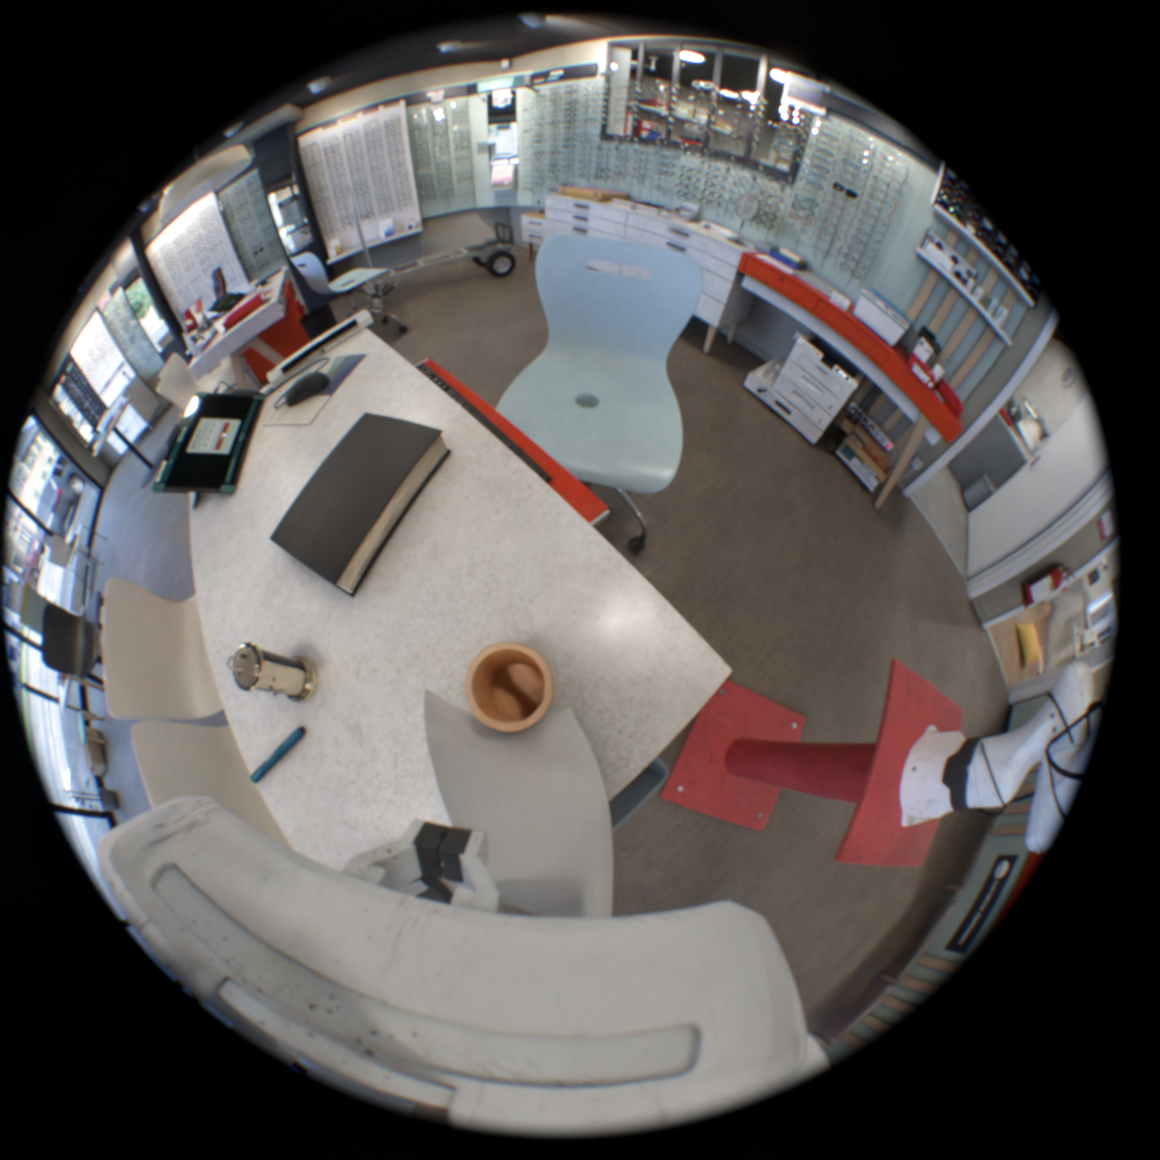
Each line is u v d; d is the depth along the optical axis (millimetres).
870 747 428
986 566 1070
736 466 1423
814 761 556
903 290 683
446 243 2385
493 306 1948
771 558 1251
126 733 707
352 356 574
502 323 1839
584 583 392
